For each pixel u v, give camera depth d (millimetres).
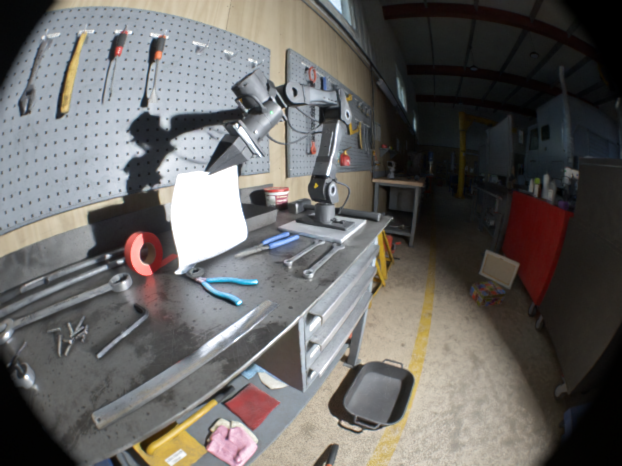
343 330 605
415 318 1361
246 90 341
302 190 1413
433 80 7038
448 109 10034
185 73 554
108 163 414
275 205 920
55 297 182
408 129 6228
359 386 868
